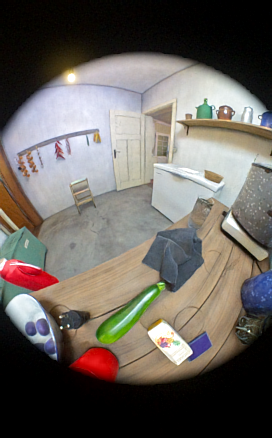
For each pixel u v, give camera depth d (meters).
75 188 1.724
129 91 0.810
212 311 0.116
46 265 0.765
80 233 1.273
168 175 1.119
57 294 0.135
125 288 0.187
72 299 0.139
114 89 0.677
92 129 1.129
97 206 1.832
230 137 0.527
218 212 0.428
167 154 4.110
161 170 1.181
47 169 1.061
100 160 1.705
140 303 0.135
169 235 0.305
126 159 1.919
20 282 0.159
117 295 0.171
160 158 4.168
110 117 1.058
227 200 0.957
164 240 0.270
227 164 0.750
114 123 1.188
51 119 0.542
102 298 0.160
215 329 0.078
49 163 1.027
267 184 0.105
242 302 0.098
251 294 0.086
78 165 1.469
